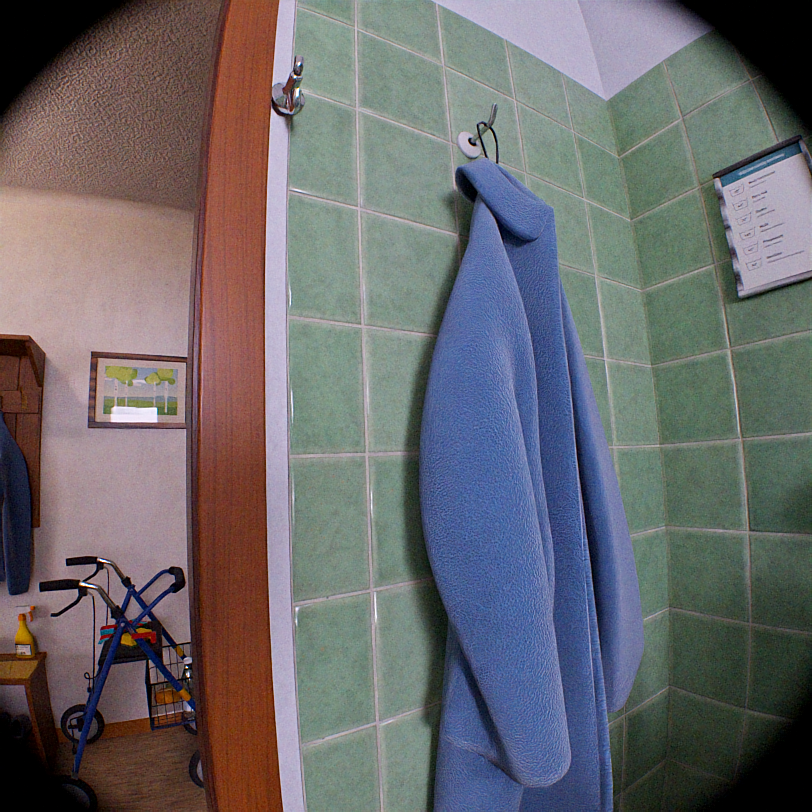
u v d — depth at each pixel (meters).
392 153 0.566
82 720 1.632
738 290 0.654
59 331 1.860
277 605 0.438
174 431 2.068
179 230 2.174
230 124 0.452
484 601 0.396
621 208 0.832
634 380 0.774
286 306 0.475
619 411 0.740
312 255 0.494
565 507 0.464
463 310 0.472
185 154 1.743
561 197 0.735
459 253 0.605
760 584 0.627
